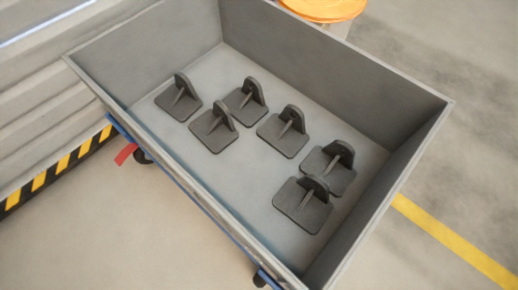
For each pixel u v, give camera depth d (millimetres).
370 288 637
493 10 1182
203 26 696
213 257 673
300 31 551
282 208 534
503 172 788
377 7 1193
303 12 701
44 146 692
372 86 516
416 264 663
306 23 526
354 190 565
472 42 1076
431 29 1117
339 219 534
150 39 596
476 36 1095
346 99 593
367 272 655
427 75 985
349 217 500
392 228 708
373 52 1046
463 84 962
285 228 526
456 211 730
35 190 733
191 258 672
